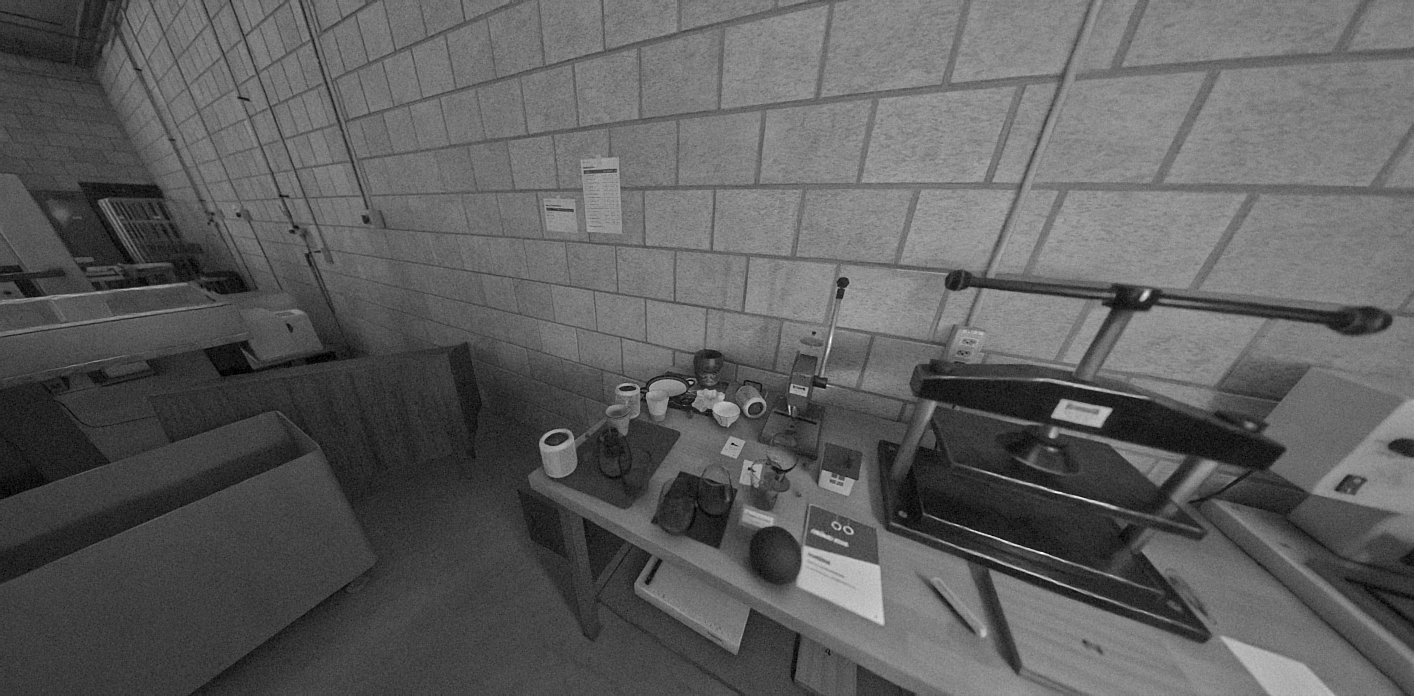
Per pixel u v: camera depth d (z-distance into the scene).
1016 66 0.721
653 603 1.087
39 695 0.672
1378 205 0.565
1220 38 0.585
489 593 1.297
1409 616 0.470
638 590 1.102
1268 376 0.705
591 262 1.516
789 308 1.167
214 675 0.930
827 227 1.018
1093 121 0.698
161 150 4.670
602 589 1.143
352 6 1.639
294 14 1.898
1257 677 0.460
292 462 0.998
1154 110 0.653
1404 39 0.496
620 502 0.746
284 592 1.044
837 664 0.943
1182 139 0.652
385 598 1.258
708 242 1.217
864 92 0.860
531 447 2.143
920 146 0.848
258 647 1.085
